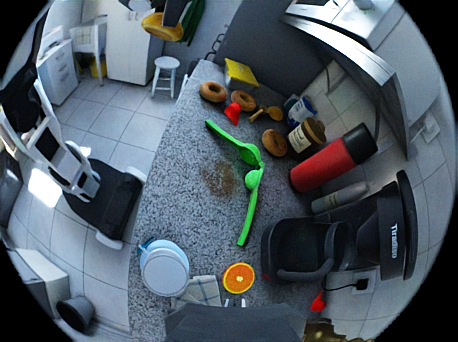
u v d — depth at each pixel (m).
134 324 0.109
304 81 0.665
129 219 0.897
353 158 0.252
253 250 0.291
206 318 0.065
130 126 1.246
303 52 0.523
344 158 0.271
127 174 0.861
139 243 0.213
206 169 0.346
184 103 0.421
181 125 0.378
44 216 0.474
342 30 0.125
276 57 0.582
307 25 0.209
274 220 0.337
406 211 0.058
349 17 0.091
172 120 0.374
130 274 0.174
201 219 0.286
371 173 0.303
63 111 0.918
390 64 0.083
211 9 1.030
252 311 0.073
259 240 0.309
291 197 0.413
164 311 0.156
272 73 0.665
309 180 0.370
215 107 0.466
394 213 0.078
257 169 0.374
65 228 0.576
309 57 0.537
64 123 0.891
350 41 0.109
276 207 0.373
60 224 0.560
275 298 0.239
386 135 0.258
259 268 0.273
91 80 1.251
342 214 0.272
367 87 0.241
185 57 1.592
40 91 0.133
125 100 1.351
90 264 0.564
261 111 0.517
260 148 0.456
